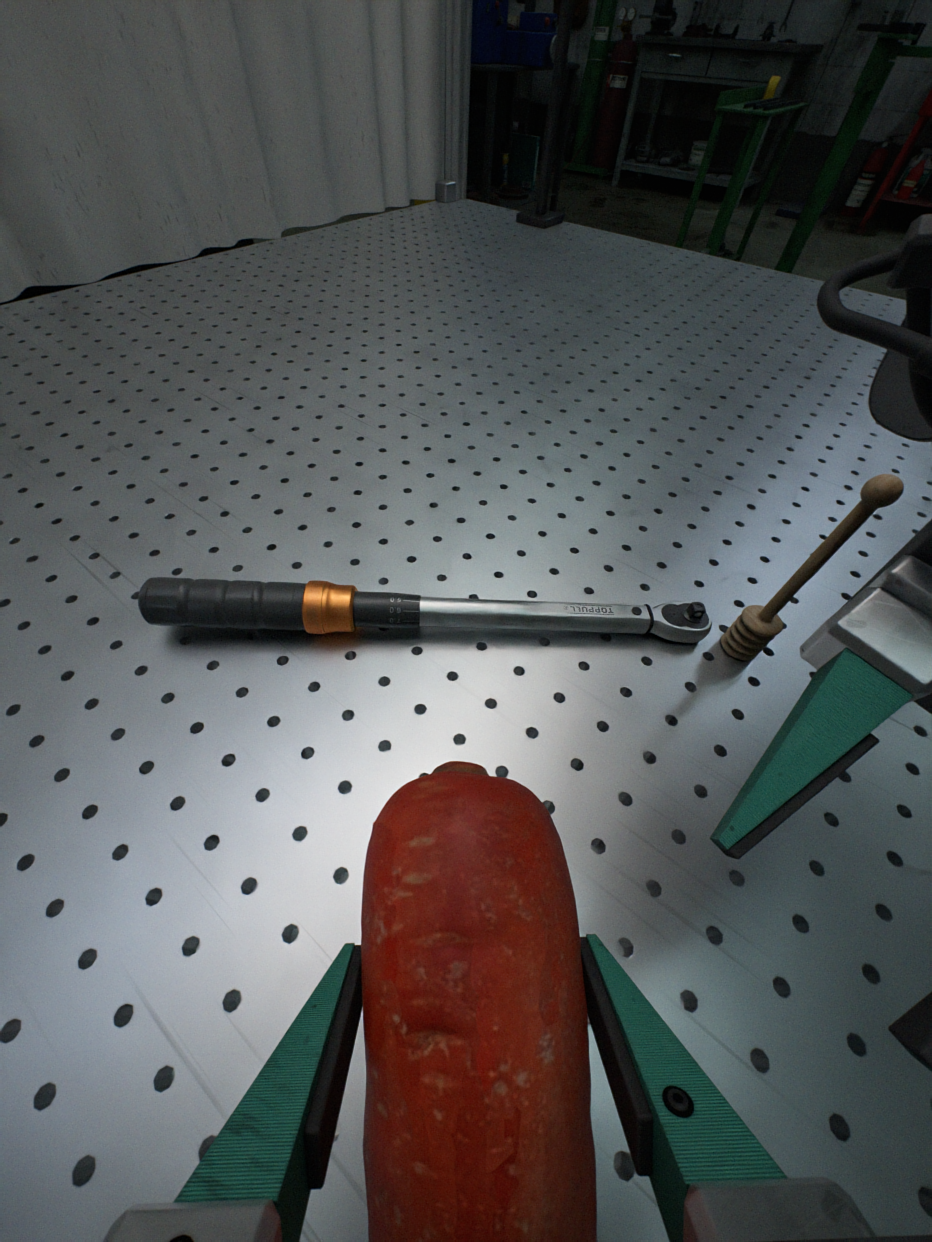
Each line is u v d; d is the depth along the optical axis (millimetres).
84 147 518
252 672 241
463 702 234
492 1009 64
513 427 394
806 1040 160
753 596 285
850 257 3288
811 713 77
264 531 306
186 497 324
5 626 253
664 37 3698
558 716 231
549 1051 65
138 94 518
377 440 376
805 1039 160
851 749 74
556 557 300
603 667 250
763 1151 52
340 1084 67
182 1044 154
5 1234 129
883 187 3601
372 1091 69
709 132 4361
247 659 246
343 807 201
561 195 4179
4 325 483
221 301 541
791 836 200
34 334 473
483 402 418
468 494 337
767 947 176
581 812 203
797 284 646
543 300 577
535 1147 60
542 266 657
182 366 441
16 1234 129
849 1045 165
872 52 1830
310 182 705
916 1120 149
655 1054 63
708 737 227
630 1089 60
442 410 408
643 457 373
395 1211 61
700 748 223
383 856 77
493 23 2530
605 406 421
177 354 456
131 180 552
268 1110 58
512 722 228
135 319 504
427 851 73
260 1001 161
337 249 674
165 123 561
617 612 252
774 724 232
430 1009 65
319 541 302
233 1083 149
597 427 399
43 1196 133
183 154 587
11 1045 152
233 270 606
